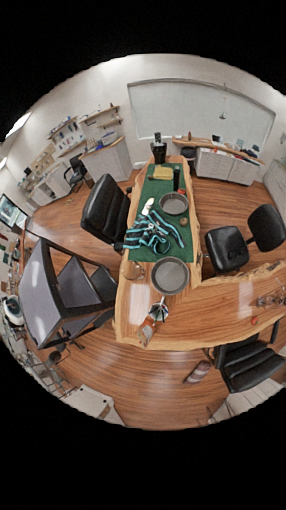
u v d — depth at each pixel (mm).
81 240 1579
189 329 454
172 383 624
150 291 550
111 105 637
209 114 909
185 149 1461
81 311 372
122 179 2025
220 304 492
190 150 1451
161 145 772
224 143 1423
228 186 1864
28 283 288
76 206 1938
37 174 1369
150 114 1039
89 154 1238
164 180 868
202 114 946
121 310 512
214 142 1361
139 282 572
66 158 1476
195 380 564
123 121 1080
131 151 1778
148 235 627
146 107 883
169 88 479
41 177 1579
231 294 506
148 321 457
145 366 803
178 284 556
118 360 829
